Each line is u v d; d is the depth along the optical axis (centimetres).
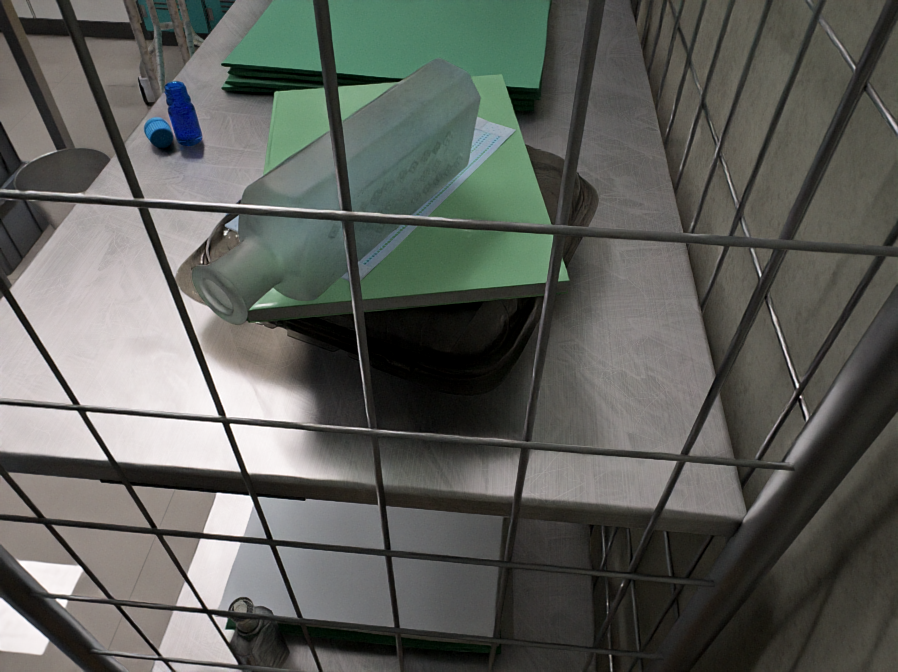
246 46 66.4
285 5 73.0
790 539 32.9
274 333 44.0
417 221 21.9
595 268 48.6
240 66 64.1
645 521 36.1
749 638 42.1
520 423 39.3
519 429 39.0
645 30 74.9
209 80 67.4
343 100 49.4
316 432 38.7
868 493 30.5
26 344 43.2
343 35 68.2
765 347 42.9
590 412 39.9
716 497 36.1
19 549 146.7
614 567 83.2
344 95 49.9
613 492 36.2
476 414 39.7
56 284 47.0
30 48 194.8
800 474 29.4
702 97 51.0
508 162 43.5
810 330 37.1
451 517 79.8
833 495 33.4
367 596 73.4
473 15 71.7
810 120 39.0
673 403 40.4
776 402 40.7
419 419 39.4
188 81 67.2
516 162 43.4
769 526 32.4
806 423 29.2
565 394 40.8
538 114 63.4
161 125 57.8
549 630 75.3
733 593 37.5
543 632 75.2
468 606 72.7
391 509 80.4
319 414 39.6
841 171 35.0
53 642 54.9
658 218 52.7
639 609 69.6
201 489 38.0
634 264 48.9
